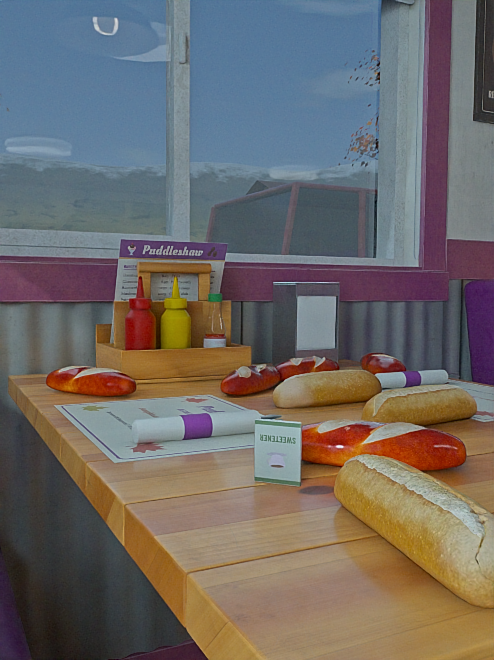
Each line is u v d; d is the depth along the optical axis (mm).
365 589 386
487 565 363
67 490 1384
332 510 524
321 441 648
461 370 1858
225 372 1268
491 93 1845
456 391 883
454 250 1801
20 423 1333
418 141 1760
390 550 444
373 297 1687
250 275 1528
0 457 1319
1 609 949
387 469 475
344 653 318
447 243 1789
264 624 345
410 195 1794
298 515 511
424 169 1742
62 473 1373
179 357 1224
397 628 342
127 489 574
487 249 1855
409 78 1787
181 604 415
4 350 1315
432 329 1803
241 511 519
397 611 360
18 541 1349
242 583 393
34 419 982
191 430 752
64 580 1388
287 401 962
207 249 1332
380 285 1694
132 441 749
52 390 1115
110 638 1449
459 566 367
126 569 1451
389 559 430
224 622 354
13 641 867
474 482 603
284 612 358
